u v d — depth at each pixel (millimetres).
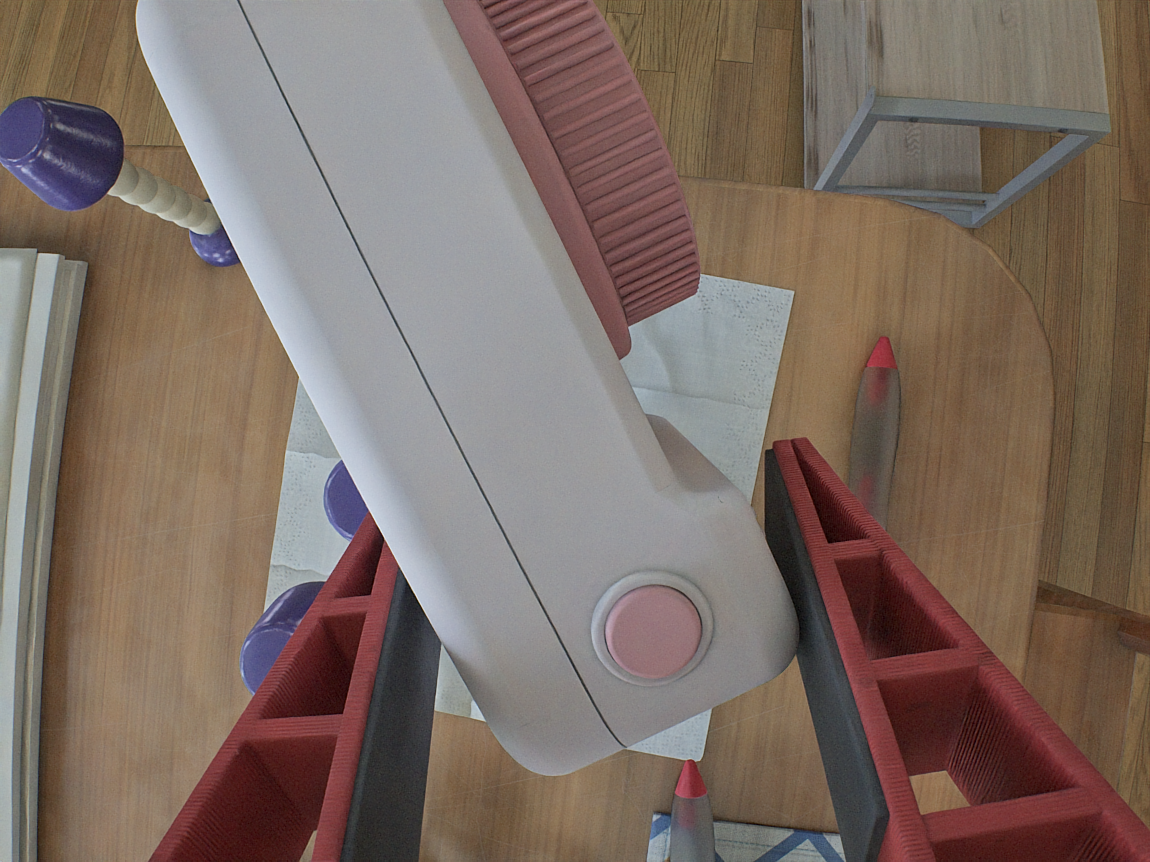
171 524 446
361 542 90
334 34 68
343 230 70
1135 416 1112
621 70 78
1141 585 1101
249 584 440
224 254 437
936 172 1136
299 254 71
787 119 1176
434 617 77
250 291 447
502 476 74
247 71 68
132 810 442
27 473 430
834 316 418
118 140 317
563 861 419
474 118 69
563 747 79
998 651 403
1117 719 678
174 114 70
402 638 82
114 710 446
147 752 443
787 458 92
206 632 442
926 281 414
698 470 87
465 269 71
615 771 418
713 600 76
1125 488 1110
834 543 80
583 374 73
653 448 75
